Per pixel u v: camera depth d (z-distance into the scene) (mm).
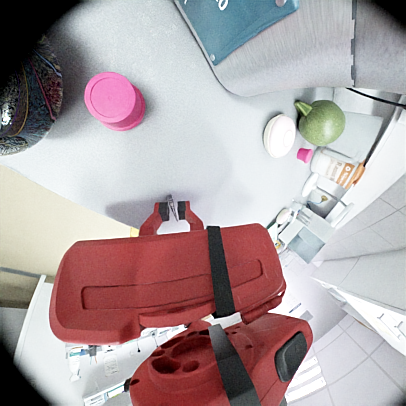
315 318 1165
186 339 56
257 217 311
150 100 56
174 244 76
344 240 562
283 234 621
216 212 198
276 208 359
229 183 172
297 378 539
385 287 176
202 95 74
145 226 83
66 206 411
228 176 162
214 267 69
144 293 51
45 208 287
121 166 75
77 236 555
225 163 144
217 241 85
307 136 150
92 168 58
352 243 498
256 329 63
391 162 122
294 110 138
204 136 105
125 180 84
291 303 1481
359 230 397
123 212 100
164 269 63
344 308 699
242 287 70
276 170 222
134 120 54
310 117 121
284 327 52
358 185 258
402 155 89
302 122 141
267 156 180
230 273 77
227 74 52
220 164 141
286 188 311
